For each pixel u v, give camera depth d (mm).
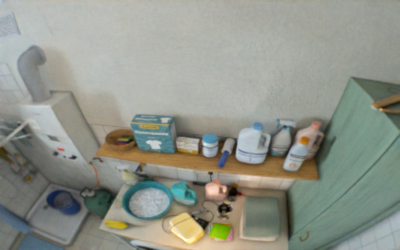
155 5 707
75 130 1191
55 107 1006
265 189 1501
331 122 927
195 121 1124
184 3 687
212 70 885
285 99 922
